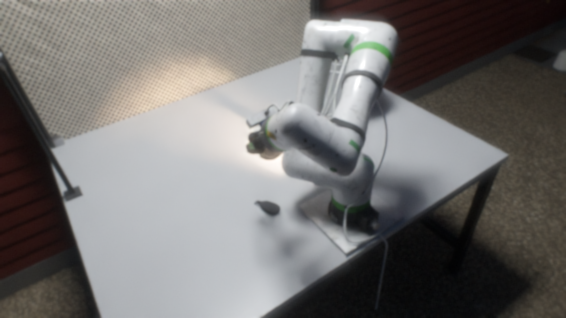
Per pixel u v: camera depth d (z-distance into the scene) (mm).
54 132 1800
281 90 2097
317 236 1326
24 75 1616
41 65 1632
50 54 1630
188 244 1329
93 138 1843
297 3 2189
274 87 2126
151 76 1924
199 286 1202
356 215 1301
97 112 1864
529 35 4094
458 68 3631
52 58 1642
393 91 3249
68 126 1821
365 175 1199
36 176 1917
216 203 1472
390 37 1138
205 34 1972
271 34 2196
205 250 1306
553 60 3887
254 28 2114
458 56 3533
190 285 1207
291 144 928
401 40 2975
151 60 1883
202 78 2090
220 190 1525
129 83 1880
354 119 976
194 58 2005
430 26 3078
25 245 2074
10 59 1561
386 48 1112
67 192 1546
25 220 1998
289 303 1202
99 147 1786
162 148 1755
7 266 2080
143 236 1367
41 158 1884
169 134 1836
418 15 2931
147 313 1143
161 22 1818
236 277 1220
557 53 3996
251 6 2037
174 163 1668
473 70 3807
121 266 1275
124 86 1873
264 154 1671
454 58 3512
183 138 1805
